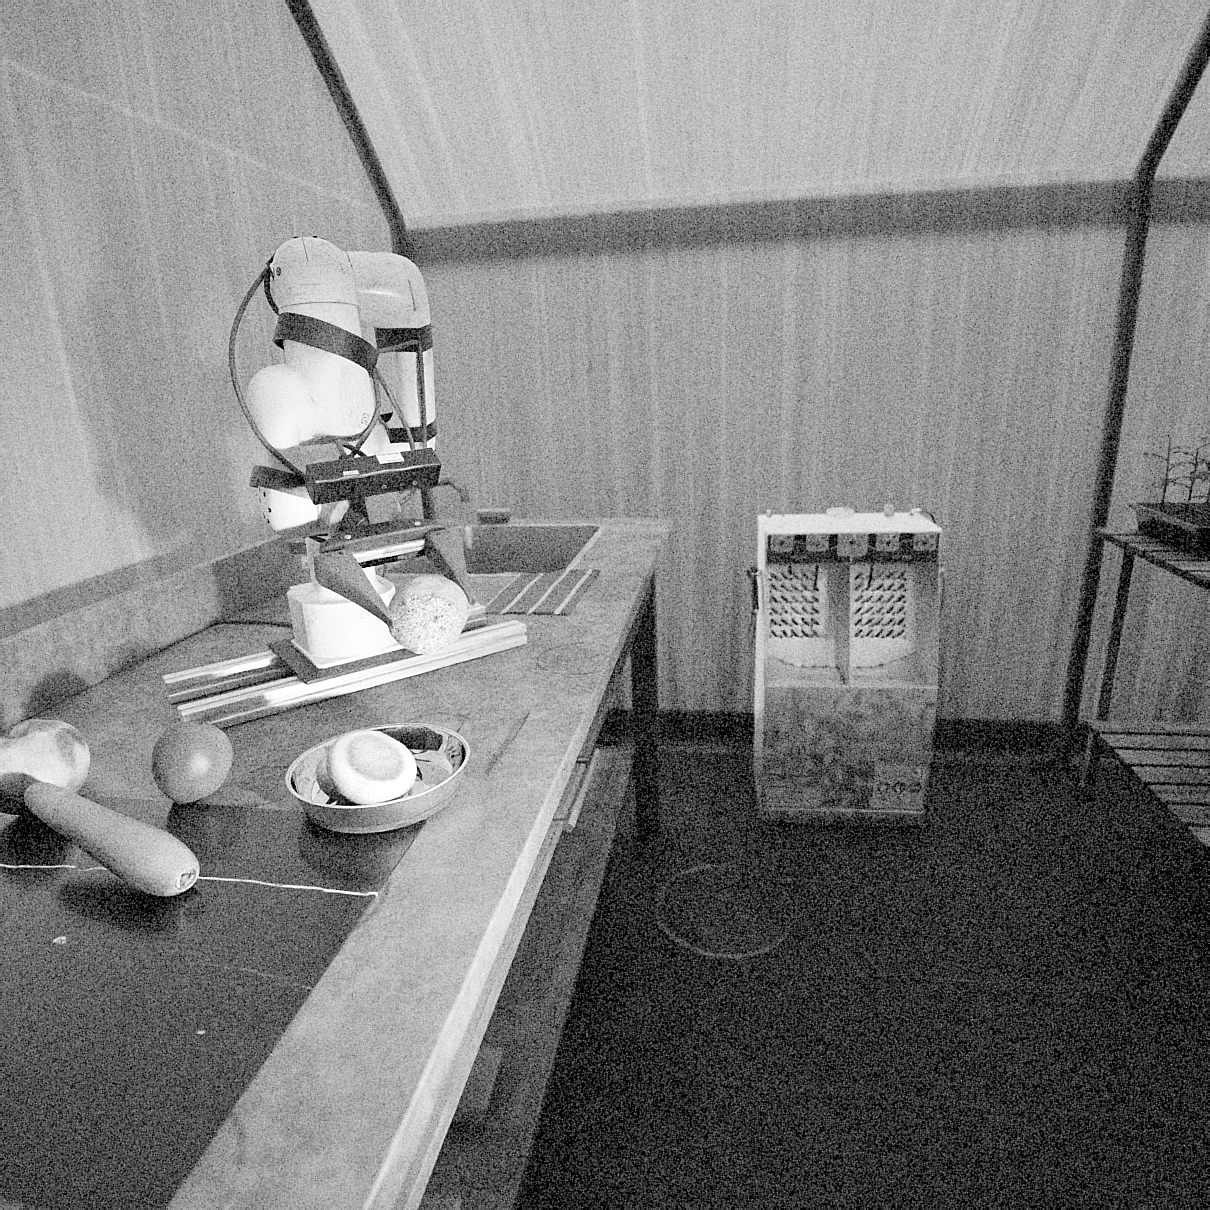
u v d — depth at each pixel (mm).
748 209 2074
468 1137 1059
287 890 574
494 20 1717
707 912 1809
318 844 631
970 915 1753
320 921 539
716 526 2353
